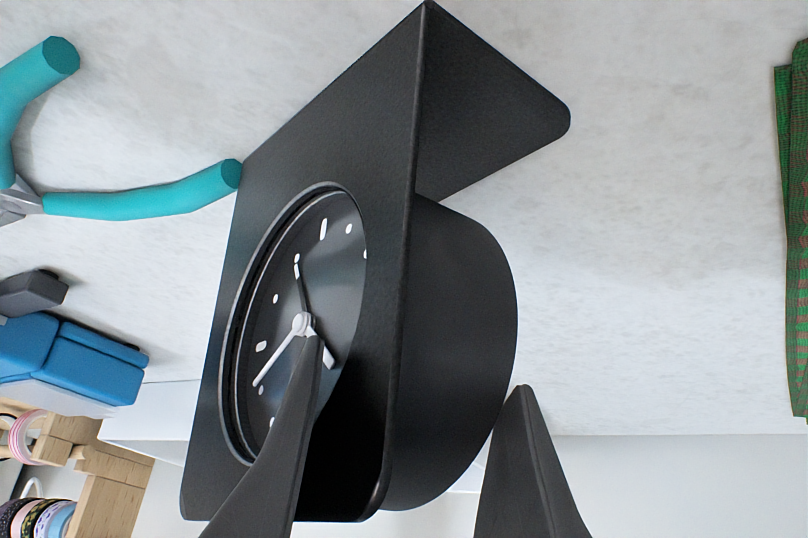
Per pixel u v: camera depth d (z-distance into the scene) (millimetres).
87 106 199
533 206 209
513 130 175
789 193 179
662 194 194
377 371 116
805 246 200
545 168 192
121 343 406
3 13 170
